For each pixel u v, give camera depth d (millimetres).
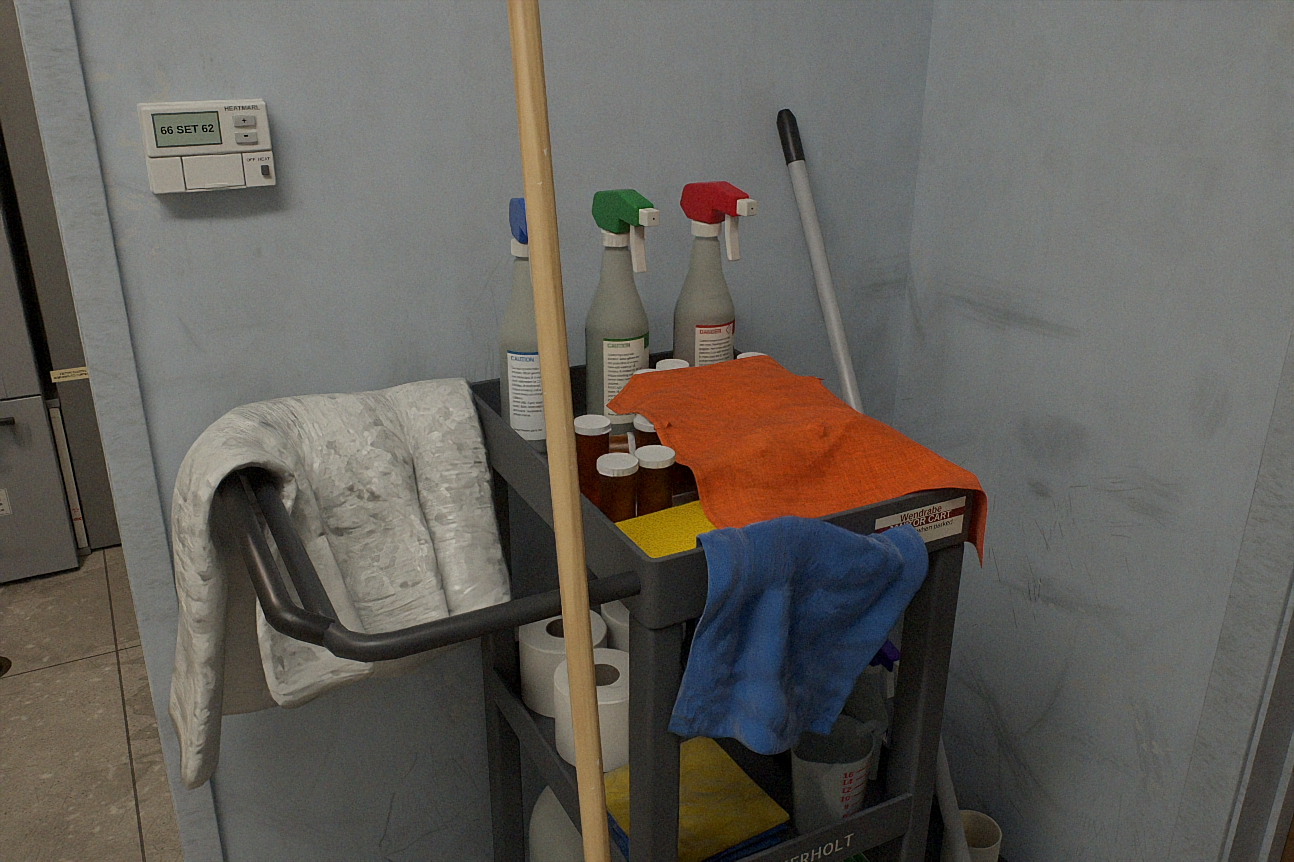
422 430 1226
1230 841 1334
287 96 1188
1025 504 1546
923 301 1663
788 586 972
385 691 1500
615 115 1373
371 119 1237
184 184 1147
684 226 1473
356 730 1500
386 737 1526
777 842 1197
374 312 1314
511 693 1366
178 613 1314
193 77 1140
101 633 2573
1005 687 1647
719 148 1457
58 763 2150
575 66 1327
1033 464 1519
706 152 1450
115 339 1179
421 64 1242
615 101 1366
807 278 1598
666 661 965
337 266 1275
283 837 1503
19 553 2751
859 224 1609
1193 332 1263
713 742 1317
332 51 1194
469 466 1232
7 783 2096
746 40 1422
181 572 1095
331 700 1466
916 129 1599
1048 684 1566
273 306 1256
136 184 1149
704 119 1432
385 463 1189
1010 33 1427
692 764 1278
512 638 1416
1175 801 1401
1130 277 1326
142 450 1231
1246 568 1240
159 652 1320
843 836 1169
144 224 1165
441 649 1460
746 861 1110
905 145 1600
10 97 2503
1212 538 1287
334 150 1230
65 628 2592
